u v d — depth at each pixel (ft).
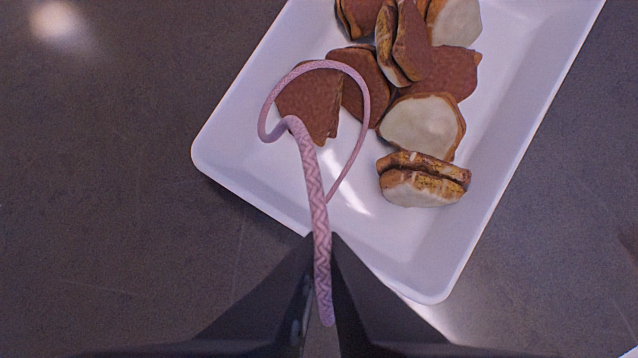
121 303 1.109
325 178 1.121
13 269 1.142
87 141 1.206
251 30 1.250
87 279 1.127
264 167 1.126
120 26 1.275
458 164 1.106
